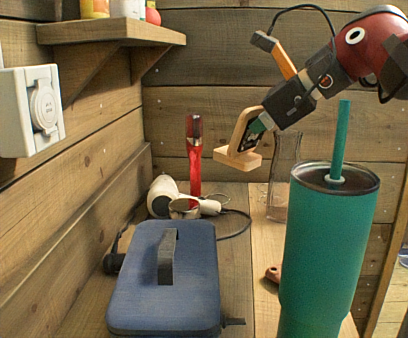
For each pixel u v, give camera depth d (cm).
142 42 56.1
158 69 87.4
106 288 52.0
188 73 87.1
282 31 80.9
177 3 80.8
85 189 57.6
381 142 88.4
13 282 35.1
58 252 43.9
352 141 89.2
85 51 43.8
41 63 41.8
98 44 43.3
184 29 83.0
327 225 28.8
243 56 84.2
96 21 38.5
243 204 82.0
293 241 32.2
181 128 92.6
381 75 39.5
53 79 34.2
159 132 93.6
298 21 79.6
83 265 51.8
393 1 74.9
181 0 80.4
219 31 82.4
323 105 86.6
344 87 48.2
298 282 32.5
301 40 81.2
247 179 96.2
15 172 37.4
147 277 37.9
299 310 33.3
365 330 112.0
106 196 62.0
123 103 76.2
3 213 35.2
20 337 34.2
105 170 66.9
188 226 49.5
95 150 61.6
